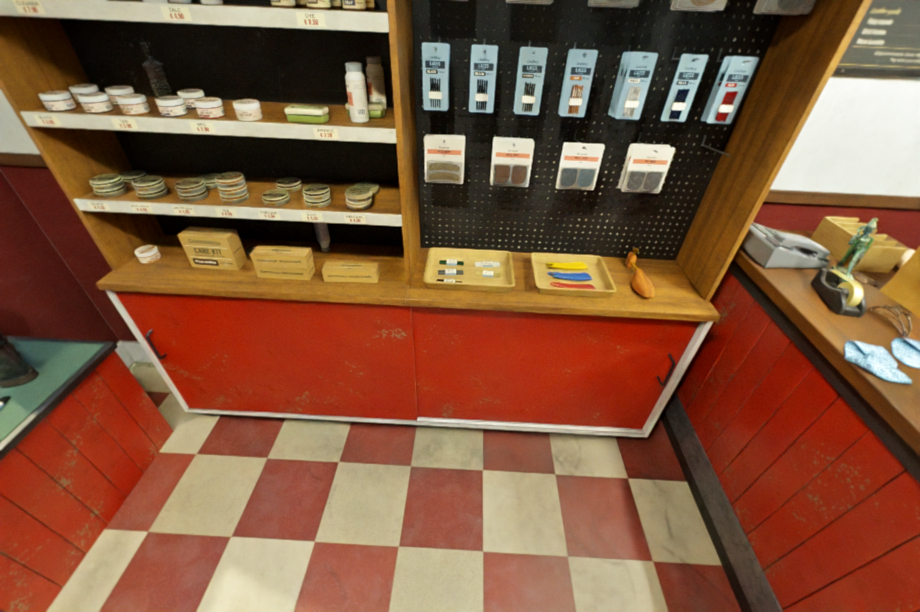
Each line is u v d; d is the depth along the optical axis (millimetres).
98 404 1349
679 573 1353
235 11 860
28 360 1293
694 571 1359
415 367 1501
